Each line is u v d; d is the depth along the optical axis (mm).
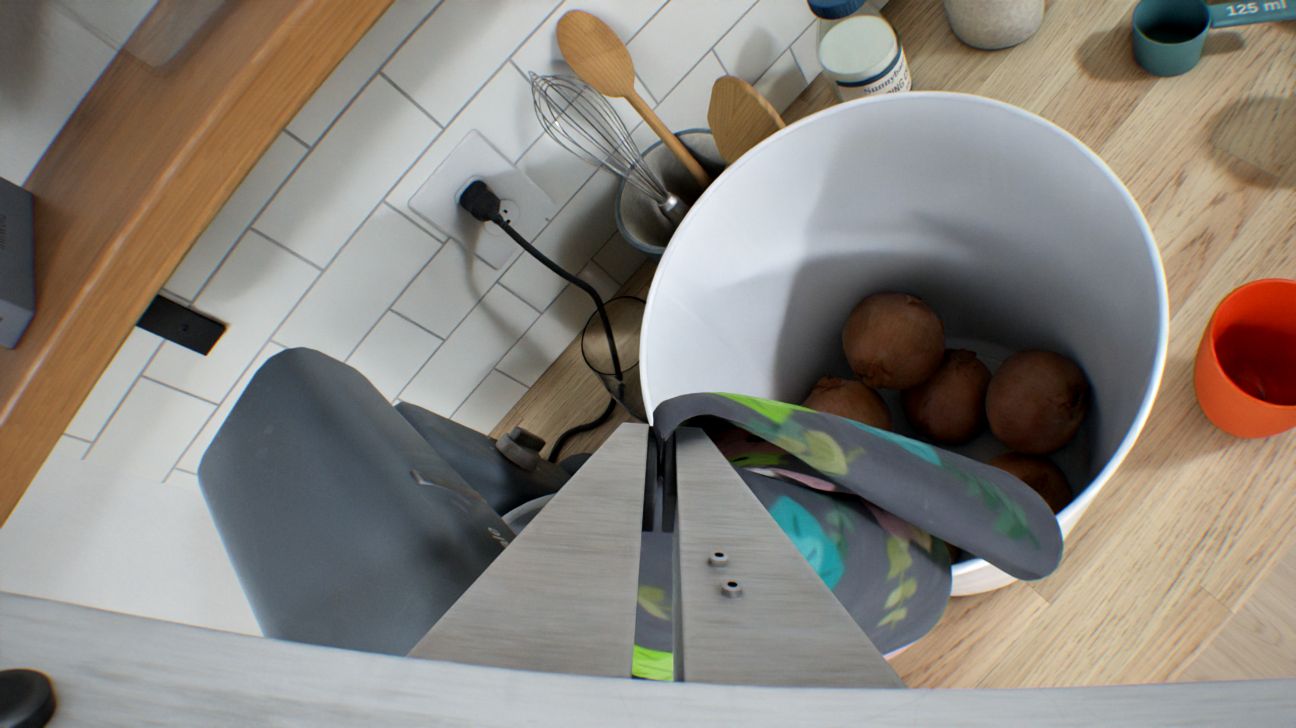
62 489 540
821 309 544
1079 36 662
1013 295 511
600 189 705
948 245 494
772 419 169
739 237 447
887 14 779
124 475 571
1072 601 507
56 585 584
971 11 660
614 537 105
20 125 387
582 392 781
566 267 740
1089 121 629
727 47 691
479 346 732
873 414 517
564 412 782
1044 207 393
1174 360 530
